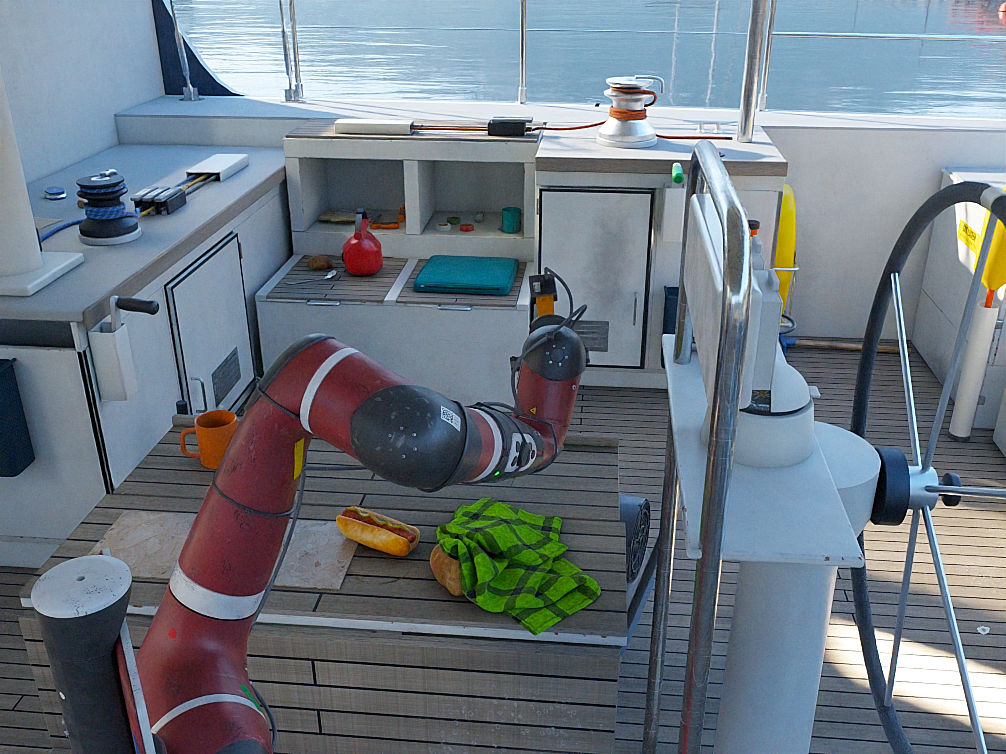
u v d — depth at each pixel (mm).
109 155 4158
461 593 1540
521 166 4253
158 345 2961
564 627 1484
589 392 3920
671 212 3508
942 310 4010
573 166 3517
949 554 2910
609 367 3857
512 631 1496
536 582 1539
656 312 3759
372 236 3825
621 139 3661
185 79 4787
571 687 1495
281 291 3691
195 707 1015
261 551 1090
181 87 4806
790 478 1380
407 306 3615
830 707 2341
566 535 1707
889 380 4022
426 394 1011
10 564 2852
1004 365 3524
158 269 2864
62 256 2792
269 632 1517
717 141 3779
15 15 3585
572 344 1364
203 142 4348
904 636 2574
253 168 3934
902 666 2470
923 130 4023
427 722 1555
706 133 3925
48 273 2659
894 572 2829
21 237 2625
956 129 4009
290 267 3950
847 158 4101
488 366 3686
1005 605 2691
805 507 1312
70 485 2709
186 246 3052
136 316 2811
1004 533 3010
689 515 1294
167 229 3145
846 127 4049
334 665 1523
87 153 4125
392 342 3683
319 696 1554
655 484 3275
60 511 2751
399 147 3867
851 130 4052
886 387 3961
